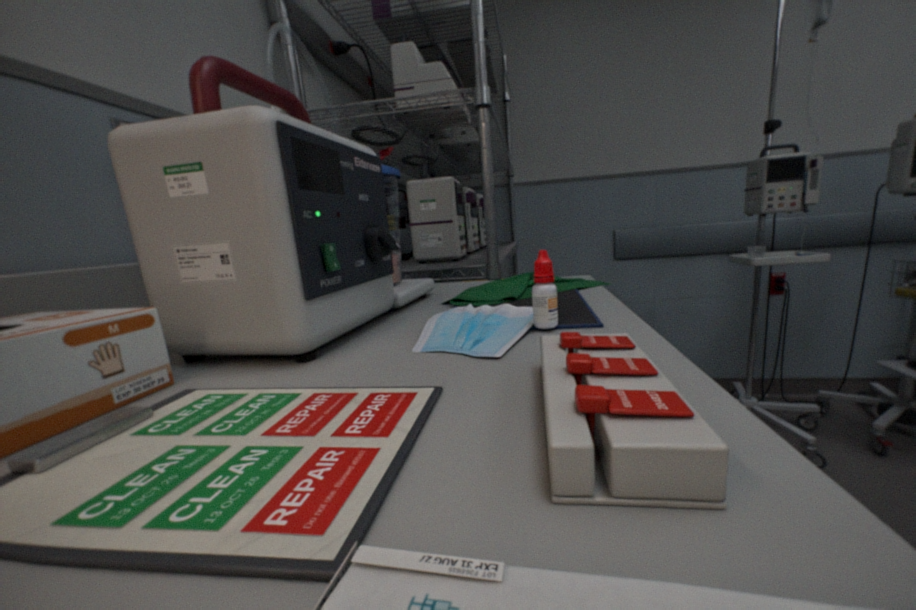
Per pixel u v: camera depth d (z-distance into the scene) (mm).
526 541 134
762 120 1785
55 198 454
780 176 1371
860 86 1709
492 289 610
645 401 166
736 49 1742
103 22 516
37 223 437
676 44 1769
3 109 412
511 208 1960
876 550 122
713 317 2001
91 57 500
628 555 126
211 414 245
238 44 755
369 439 202
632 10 1765
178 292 343
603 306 488
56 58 463
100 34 512
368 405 241
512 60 1877
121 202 525
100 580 133
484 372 296
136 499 167
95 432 219
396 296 530
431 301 614
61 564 139
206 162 308
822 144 1773
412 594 90
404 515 151
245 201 309
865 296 1881
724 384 2061
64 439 213
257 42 809
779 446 177
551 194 1984
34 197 435
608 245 1998
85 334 261
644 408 160
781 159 1360
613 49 1808
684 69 1785
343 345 399
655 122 1848
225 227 318
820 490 149
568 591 87
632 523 139
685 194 1895
